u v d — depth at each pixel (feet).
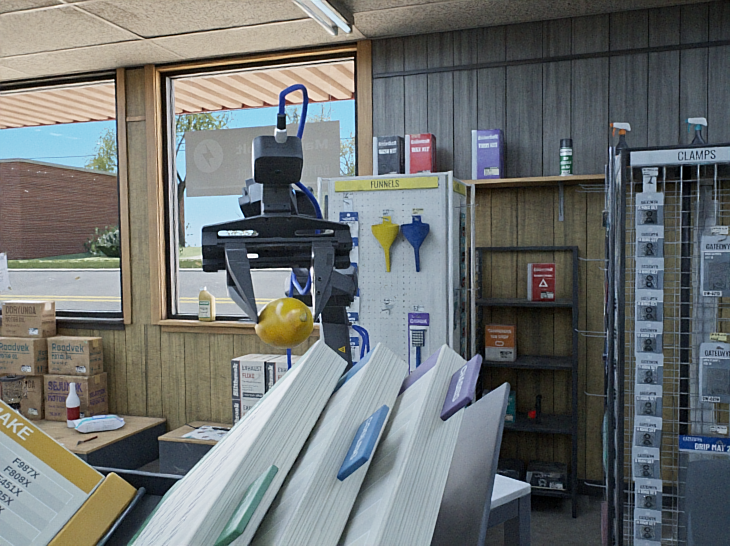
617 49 11.679
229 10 11.416
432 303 9.121
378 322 9.374
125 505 1.780
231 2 11.046
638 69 11.591
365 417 1.170
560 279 12.167
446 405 1.149
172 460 13.332
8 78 15.681
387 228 8.973
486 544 10.206
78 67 14.821
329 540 0.955
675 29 11.382
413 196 9.129
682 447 7.301
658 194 7.290
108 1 10.955
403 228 8.937
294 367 1.385
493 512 3.805
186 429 13.939
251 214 2.359
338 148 13.605
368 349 3.713
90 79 15.324
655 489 7.459
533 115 12.173
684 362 7.969
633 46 11.597
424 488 1.002
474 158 11.813
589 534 10.522
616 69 11.700
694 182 11.438
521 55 12.186
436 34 12.643
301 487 1.019
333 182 9.477
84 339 14.613
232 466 1.090
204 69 14.406
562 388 12.251
